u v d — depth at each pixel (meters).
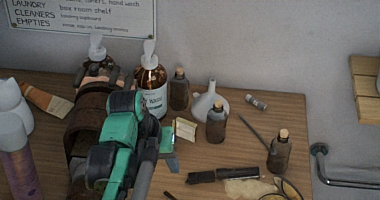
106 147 0.643
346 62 1.155
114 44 1.168
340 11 1.067
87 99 0.961
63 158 1.069
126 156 0.633
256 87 1.224
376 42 1.112
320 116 1.273
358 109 1.035
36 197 0.978
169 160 0.827
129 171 0.631
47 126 1.123
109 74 0.980
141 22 1.118
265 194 1.034
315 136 1.321
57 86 1.202
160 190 1.029
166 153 0.792
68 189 1.021
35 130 1.114
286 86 1.215
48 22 1.136
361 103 1.039
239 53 1.159
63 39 1.169
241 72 1.196
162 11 1.099
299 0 1.056
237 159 1.087
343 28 1.094
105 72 0.980
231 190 1.036
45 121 1.132
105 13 1.109
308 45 1.131
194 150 1.098
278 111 1.181
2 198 1.001
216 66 1.190
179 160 1.079
